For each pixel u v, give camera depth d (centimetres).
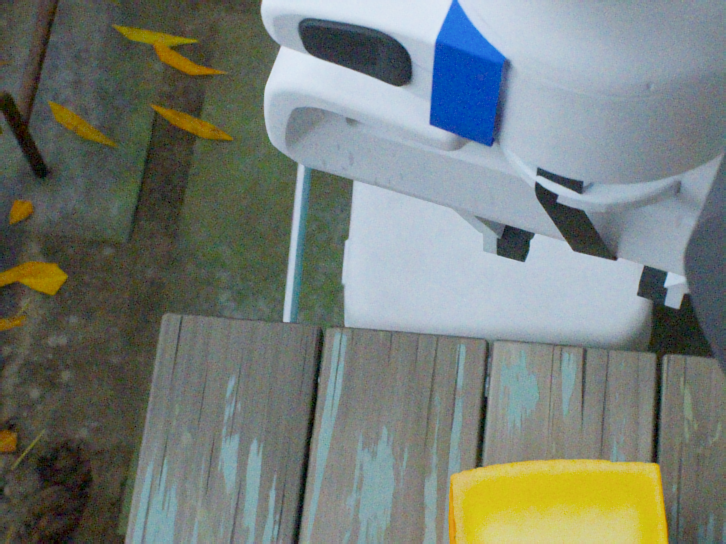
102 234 190.3
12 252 190.2
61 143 194.8
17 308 187.9
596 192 49.3
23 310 187.8
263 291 186.8
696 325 181.9
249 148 193.4
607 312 147.3
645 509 99.1
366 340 108.6
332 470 105.6
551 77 41.3
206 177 192.4
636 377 106.5
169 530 104.8
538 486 99.7
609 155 43.9
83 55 198.9
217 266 188.2
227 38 198.5
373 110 50.0
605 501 99.3
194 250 189.1
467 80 43.1
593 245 54.2
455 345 108.1
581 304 147.7
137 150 193.9
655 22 39.0
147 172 193.3
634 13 38.6
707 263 32.8
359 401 107.1
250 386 107.9
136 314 187.0
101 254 189.3
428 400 106.8
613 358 107.1
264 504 105.0
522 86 42.5
